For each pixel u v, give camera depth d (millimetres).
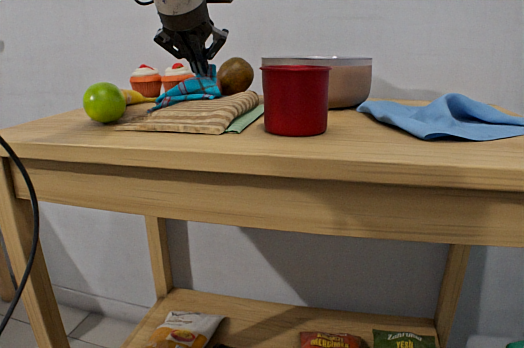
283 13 799
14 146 457
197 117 496
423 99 780
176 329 808
